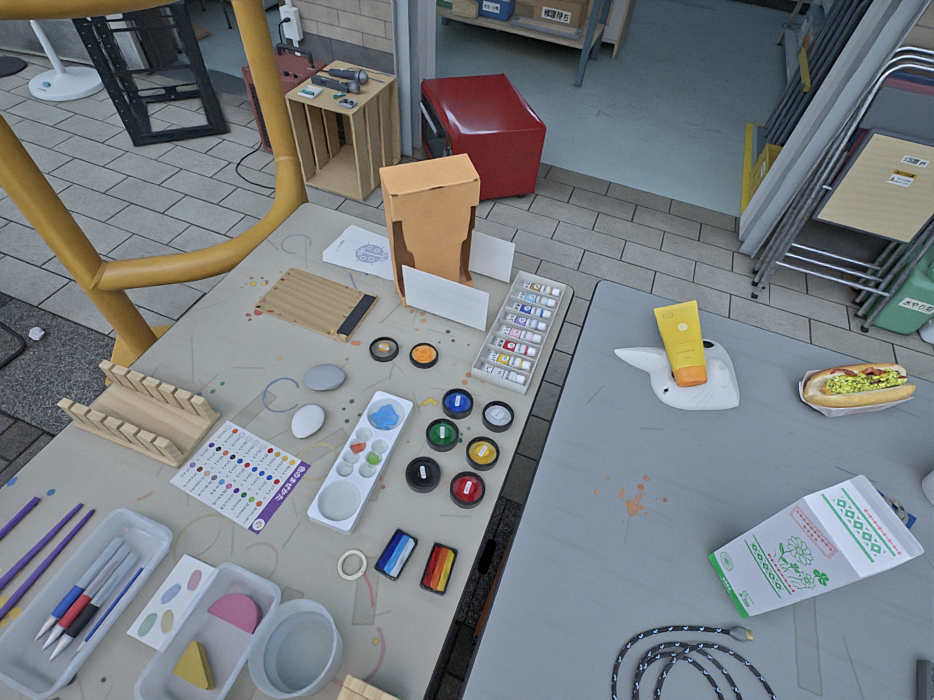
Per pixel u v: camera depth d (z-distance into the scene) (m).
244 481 0.650
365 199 2.192
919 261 1.821
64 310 1.678
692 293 1.971
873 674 0.531
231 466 0.661
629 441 0.687
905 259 1.767
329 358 0.785
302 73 2.078
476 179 0.694
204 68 2.190
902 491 0.671
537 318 0.853
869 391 0.712
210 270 1.343
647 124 2.834
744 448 0.694
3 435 1.387
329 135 2.264
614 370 0.763
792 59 3.316
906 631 0.561
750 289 2.013
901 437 0.726
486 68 3.139
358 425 0.699
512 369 0.782
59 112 2.443
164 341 0.781
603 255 2.081
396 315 0.852
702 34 3.826
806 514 0.444
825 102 1.742
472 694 0.493
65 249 1.182
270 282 0.878
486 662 0.511
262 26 1.354
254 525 0.616
